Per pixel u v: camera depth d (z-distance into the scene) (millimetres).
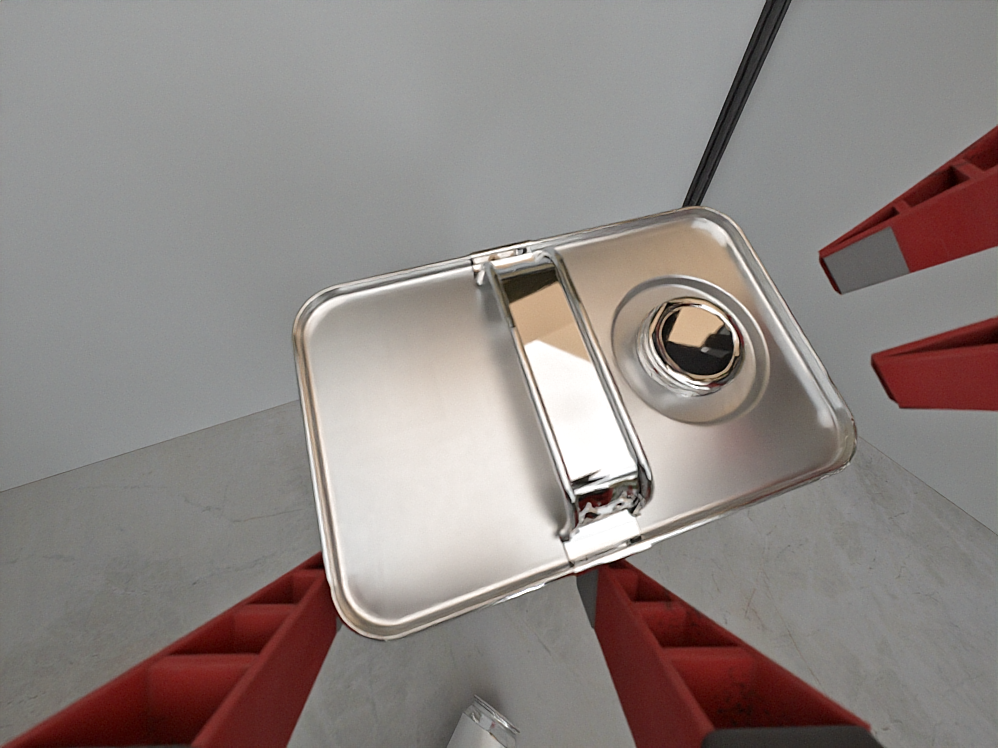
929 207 105
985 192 99
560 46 532
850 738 56
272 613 80
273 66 406
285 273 558
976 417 588
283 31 393
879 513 624
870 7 557
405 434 110
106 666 434
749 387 127
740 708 73
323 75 431
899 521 615
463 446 110
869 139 601
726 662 72
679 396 124
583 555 102
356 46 428
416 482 105
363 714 416
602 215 794
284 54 404
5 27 314
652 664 73
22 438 535
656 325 122
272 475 614
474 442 110
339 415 110
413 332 120
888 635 498
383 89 467
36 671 427
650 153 744
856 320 687
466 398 114
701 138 784
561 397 94
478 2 455
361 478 105
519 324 99
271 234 514
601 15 531
